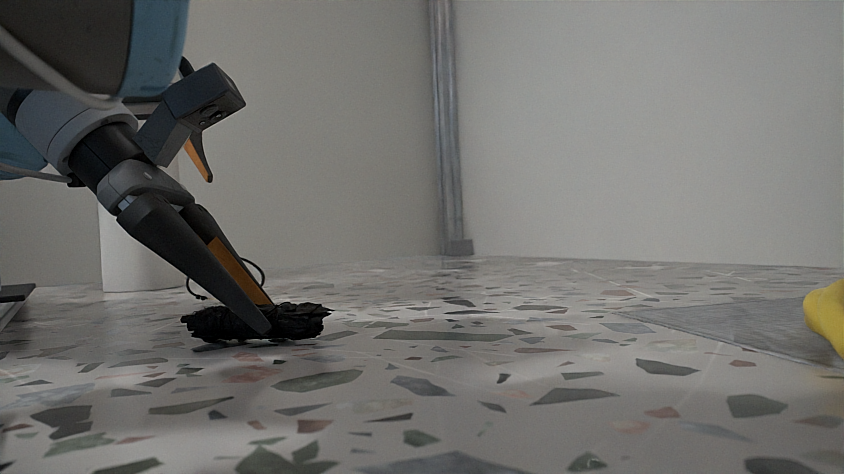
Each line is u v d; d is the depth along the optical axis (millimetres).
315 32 1253
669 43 890
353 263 1246
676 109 886
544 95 1129
